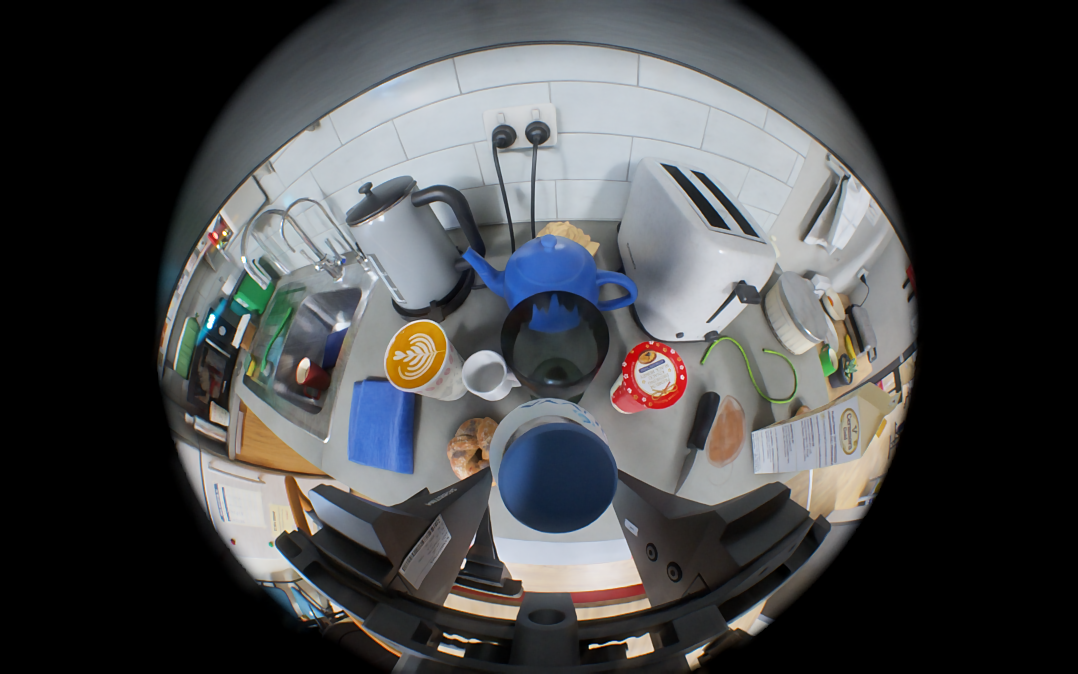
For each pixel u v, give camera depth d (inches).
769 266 6.60
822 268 16.68
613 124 11.72
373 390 12.72
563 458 2.07
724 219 7.56
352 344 15.10
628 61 7.22
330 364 20.95
